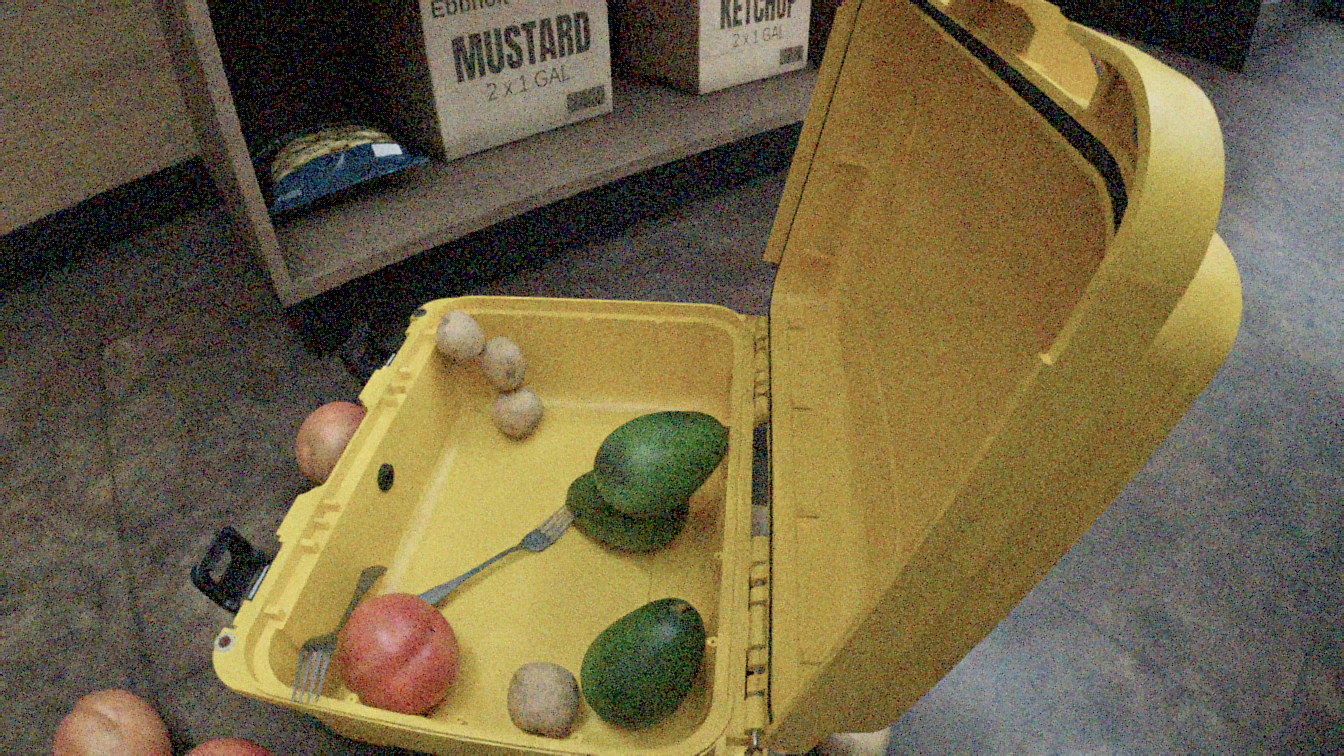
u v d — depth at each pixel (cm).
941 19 27.7
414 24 80.6
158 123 102.5
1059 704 43.2
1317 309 82.9
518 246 89.1
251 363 76.6
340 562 45.9
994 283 30.6
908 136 46.9
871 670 22.7
